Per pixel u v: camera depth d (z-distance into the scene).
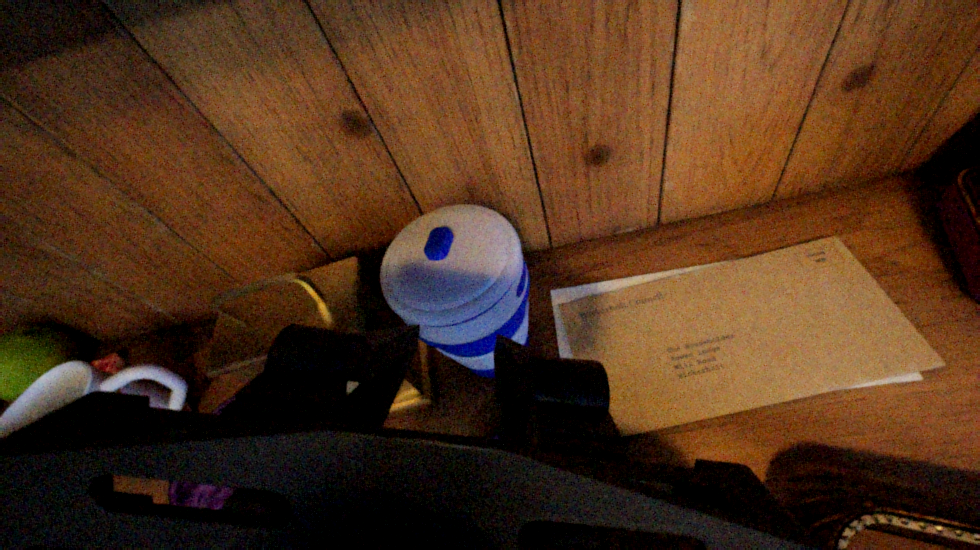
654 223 0.378
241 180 0.304
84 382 0.335
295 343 0.109
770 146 0.319
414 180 0.317
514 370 0.139
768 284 0.324
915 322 0.290
